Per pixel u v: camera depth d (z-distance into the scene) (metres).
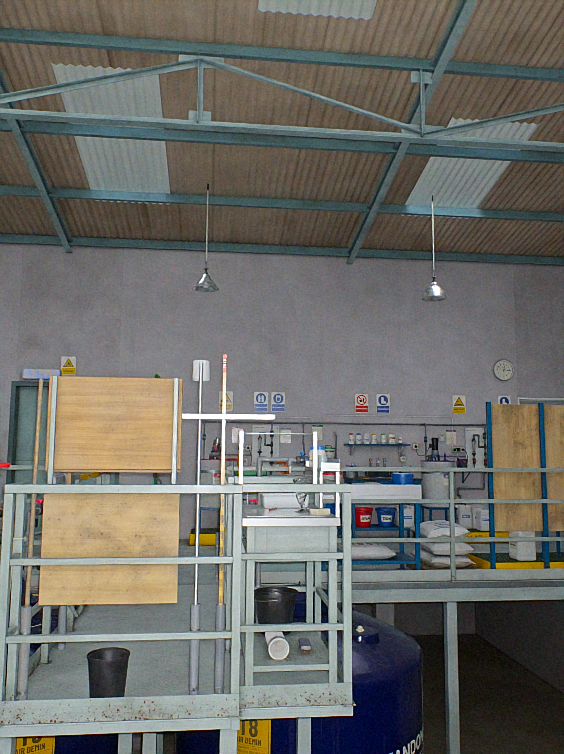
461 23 5.520
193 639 3.145
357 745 4.195
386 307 9.858
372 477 9.327
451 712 6.167
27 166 7.810
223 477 3.221
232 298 9.617
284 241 9.658
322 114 6.952
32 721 2.938
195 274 9.598
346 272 9.852
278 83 5.917
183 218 8.992
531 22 5.805
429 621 14.521
